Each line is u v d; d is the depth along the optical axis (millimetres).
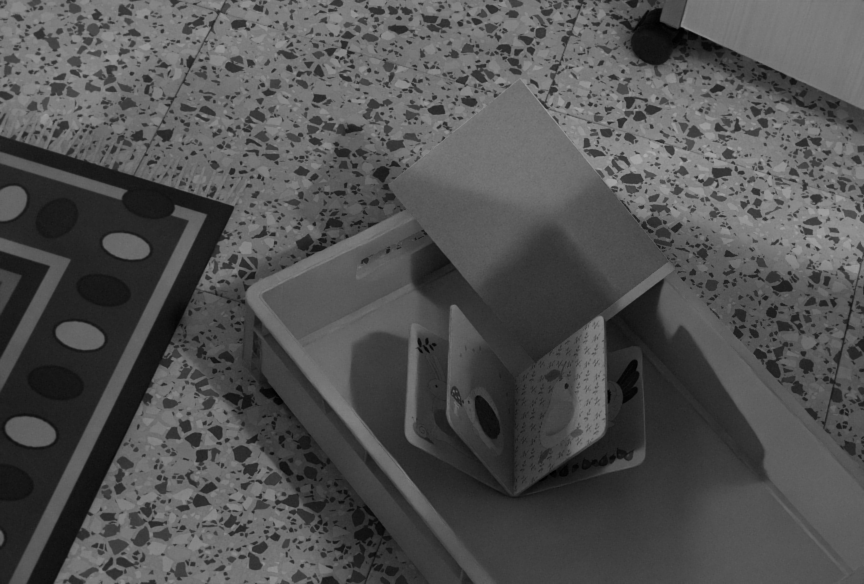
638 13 2710
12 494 2176
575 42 2666
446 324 2367
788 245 2506
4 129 2472
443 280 2404
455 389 2172
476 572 2050
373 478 2143
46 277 2345
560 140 2260
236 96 2545
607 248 2289
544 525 2225
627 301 2304
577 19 2690
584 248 2292
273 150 2501
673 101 2624
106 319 2321
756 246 2499
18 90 2510
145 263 2373
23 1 2597
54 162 2444
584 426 2181
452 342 2198
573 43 2664
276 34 2614
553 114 2588
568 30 2677
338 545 2191
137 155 2472
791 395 2222
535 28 2672
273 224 2434
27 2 2597
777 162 2584
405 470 2246
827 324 2441
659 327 2342
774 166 2579
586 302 2309
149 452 2231
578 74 2633
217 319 2345
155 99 2527
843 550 2231
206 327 2336
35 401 2246
